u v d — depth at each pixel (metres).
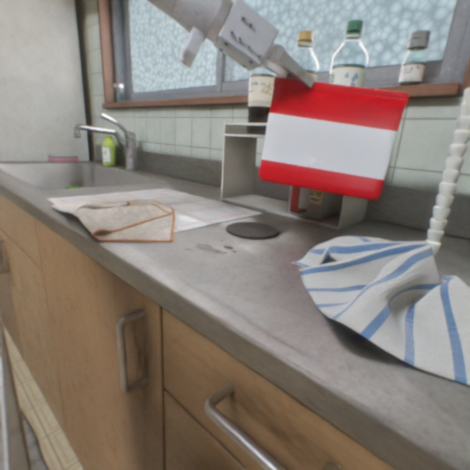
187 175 1.116
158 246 0.446
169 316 0.353
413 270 0.287
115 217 0.558
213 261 0.405
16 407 0.352
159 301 0.342
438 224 0.464
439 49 0.631
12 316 1.149
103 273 0.465
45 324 0.799
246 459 0.303
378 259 0.324
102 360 0.543
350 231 0.589
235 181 0.819
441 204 0.457
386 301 0.267
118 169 1.312
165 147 1.208
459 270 0.427
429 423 0.184
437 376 0.223
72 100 1.502
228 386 0.294
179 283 0.339
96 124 1.576
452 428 0.182
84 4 1.442
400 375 0.221
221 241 0.485
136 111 1.301
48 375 0.895
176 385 0.373
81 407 0.704
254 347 0.249
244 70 0.972
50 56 1.396
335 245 0.352
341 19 0.748
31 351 1.013
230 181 0.804
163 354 0.382
